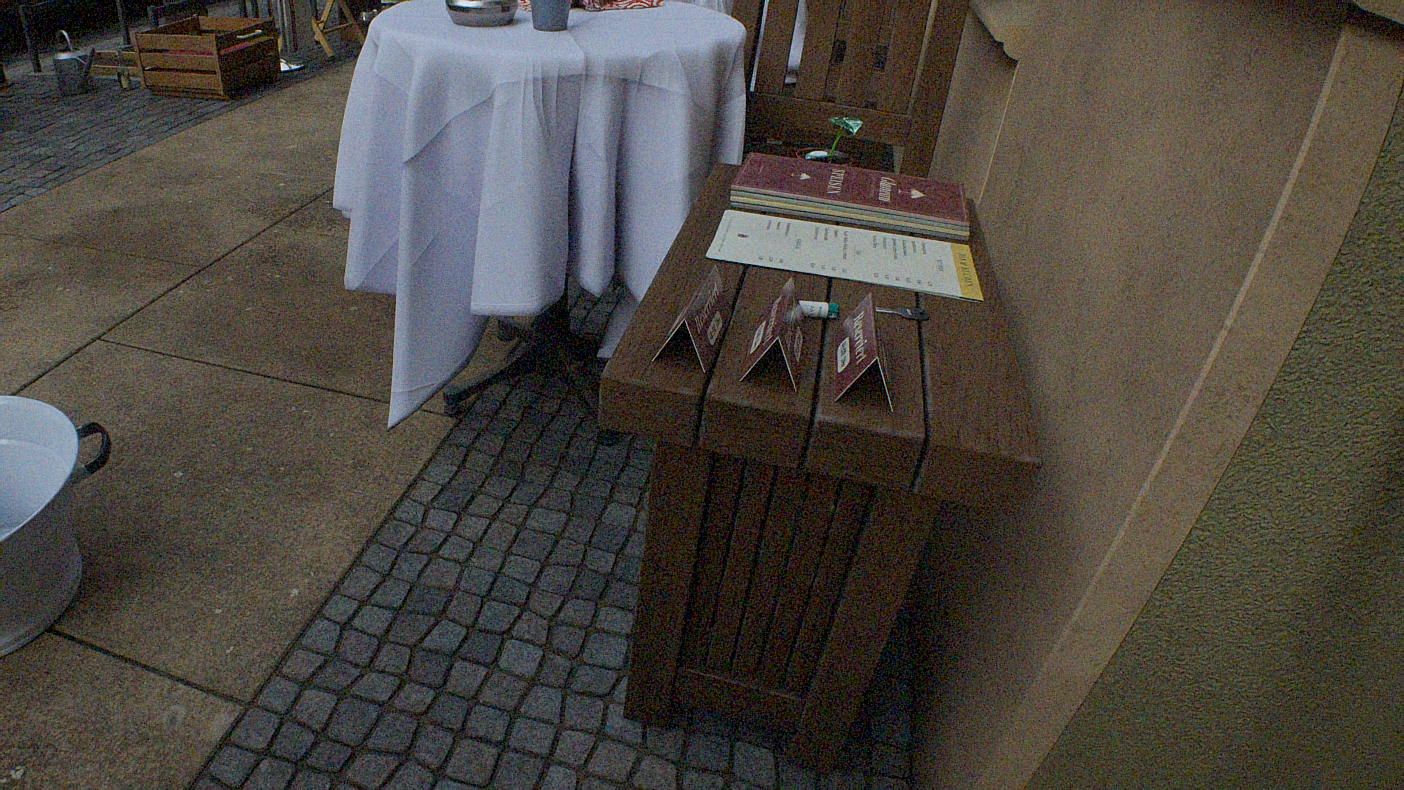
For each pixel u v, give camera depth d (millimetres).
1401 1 350
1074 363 784
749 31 1614
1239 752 678
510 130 1148
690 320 704
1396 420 488
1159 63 676
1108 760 732
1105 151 792
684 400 696
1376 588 553
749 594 944
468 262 1365
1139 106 713
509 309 1246
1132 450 614
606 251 1275
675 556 920
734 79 1275
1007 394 699
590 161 1213
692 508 874
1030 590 778
